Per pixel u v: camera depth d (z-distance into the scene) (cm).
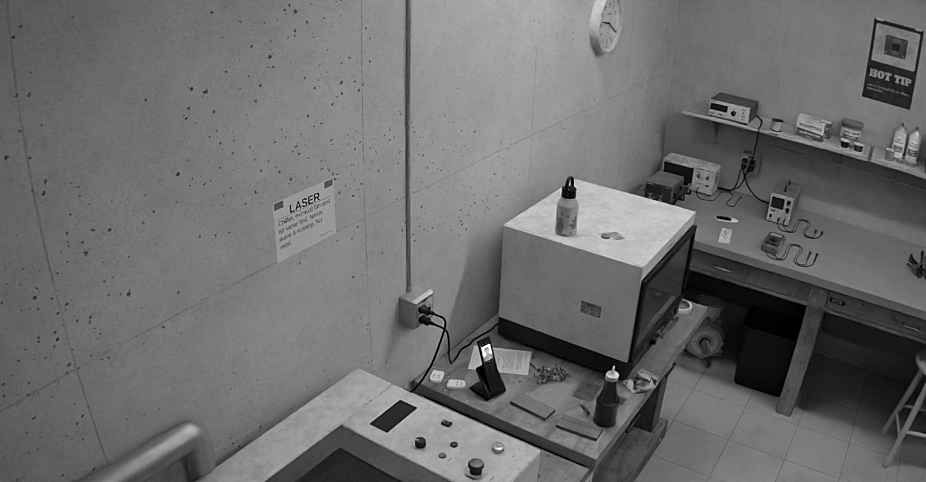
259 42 154.9
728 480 313.8
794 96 363.9
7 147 110.1
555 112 288.2
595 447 220.9
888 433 337.6
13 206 114.2
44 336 126.4
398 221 219.8
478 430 185.4
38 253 121.4
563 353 260.5
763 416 355.4
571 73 291.0
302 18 163.6
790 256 330.3
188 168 148.5
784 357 358.3
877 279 311.5
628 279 234.4
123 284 141.2
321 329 202.4
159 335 153.0
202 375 167.5
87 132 124.3
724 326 434.1
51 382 129.9
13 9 102.9
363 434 182.1
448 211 241.8
